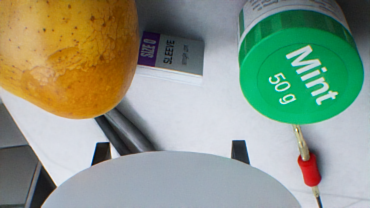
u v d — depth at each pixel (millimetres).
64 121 282
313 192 310
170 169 109
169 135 288
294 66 188
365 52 226
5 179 817
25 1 154
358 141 280
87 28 166
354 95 198
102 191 106
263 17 188
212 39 230
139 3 214
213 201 101
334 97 199
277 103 205
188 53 223
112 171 111
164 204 99
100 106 193
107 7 166
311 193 325
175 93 261
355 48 182
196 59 221
